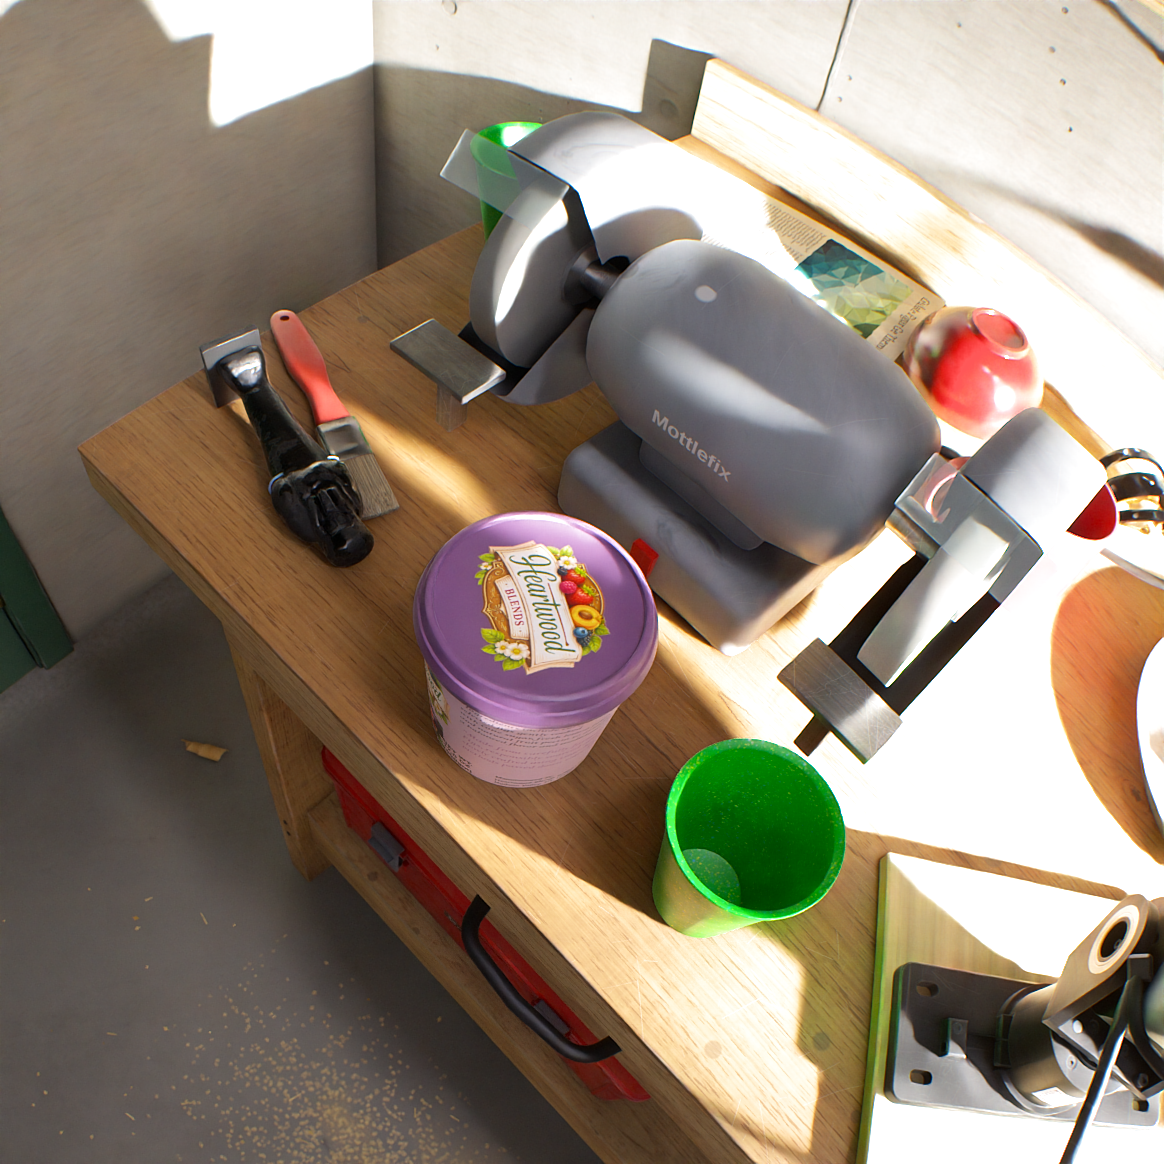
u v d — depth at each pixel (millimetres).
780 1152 492
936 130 593
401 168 1153
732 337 443
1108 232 536
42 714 1573
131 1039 1409
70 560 1447
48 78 786
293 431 597
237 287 1228
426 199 1168
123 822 1513
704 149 763
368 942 1453
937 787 557
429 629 461
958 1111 481
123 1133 1366
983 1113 476
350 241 1288
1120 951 381
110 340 1159
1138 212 501
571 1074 1149
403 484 624
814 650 471
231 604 596
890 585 509
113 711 1573
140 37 808
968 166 596
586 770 560
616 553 476
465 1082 1389
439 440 636
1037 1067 443
